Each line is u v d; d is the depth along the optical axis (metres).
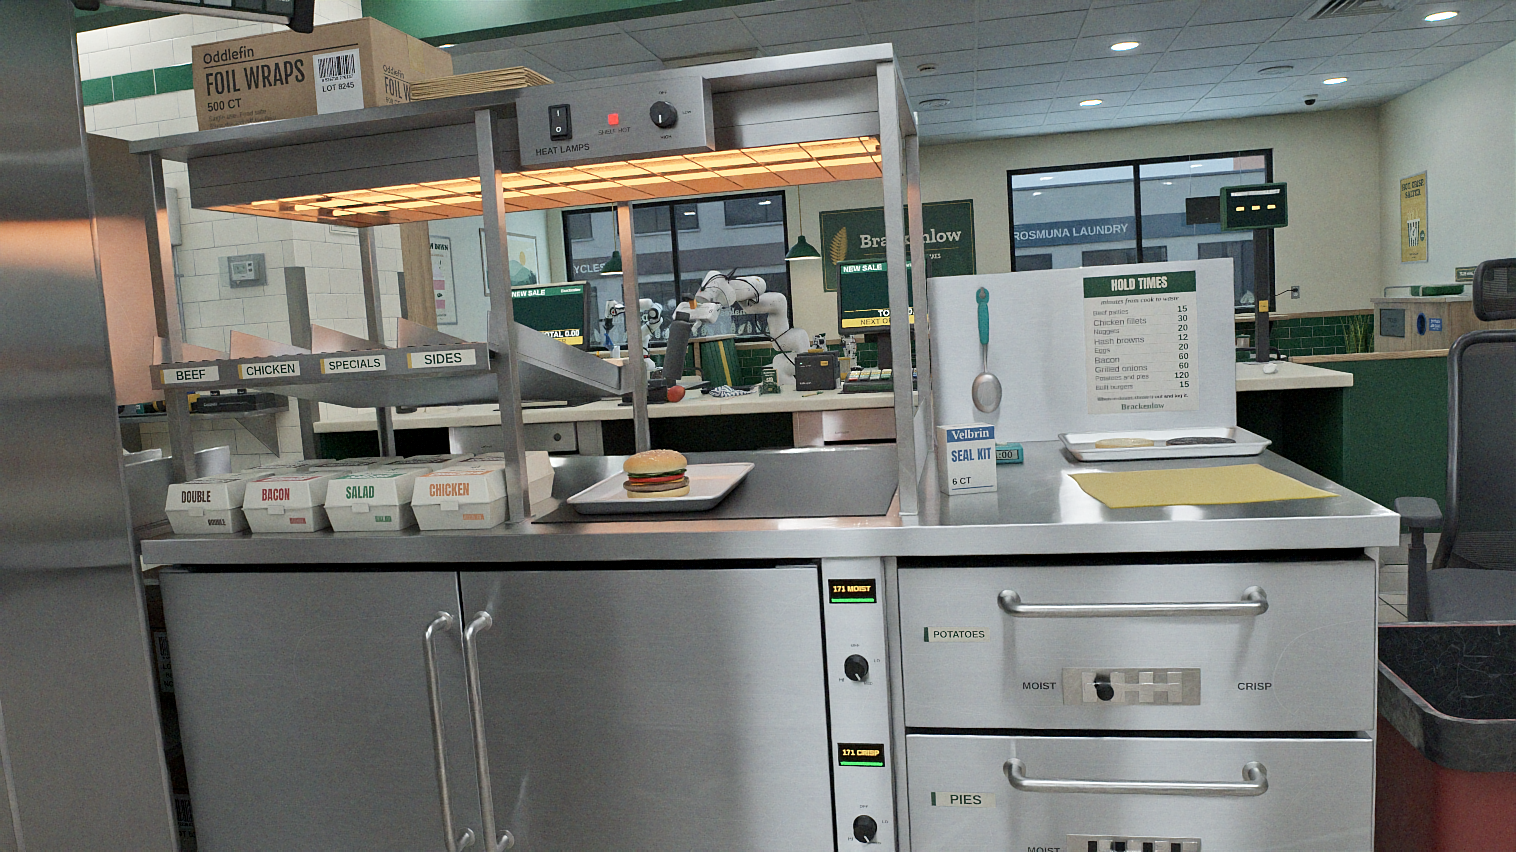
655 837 1.459
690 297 3.740
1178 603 1.218
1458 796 1.287
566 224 10.633
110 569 1.521
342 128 1.519
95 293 1.515
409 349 1.487
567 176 1.769
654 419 4.203
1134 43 6.171
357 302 4.127
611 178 1.887
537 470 1.679
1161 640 1.274
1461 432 2.486
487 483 1.476
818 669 1.380
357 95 1.569
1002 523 1.295
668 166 1.730
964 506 1.421
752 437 4.154
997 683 1.323
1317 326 9.189
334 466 1.699
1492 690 1.613
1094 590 1.284
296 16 1.166
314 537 1.502
